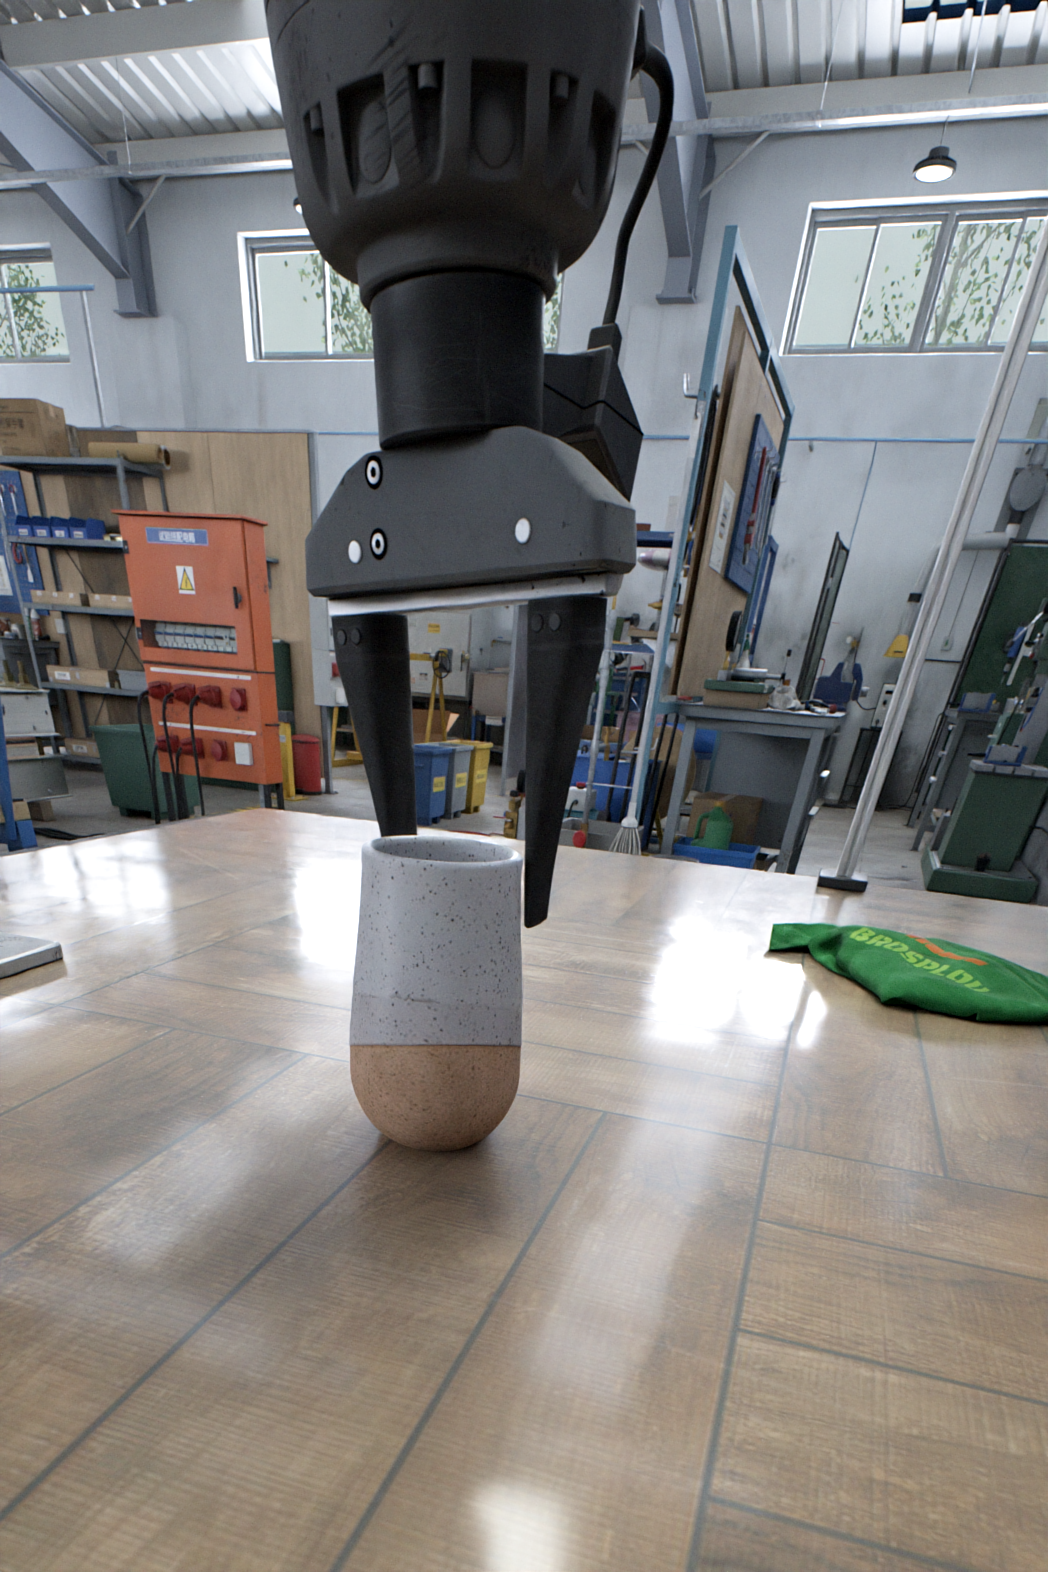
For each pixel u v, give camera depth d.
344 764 8.801
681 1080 0.497
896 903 0.967
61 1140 0.389
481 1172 0.391
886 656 8.450
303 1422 0.257
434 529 0.278
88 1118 0.409
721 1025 0.581
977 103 5.525
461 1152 0.406
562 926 0.778
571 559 0.265
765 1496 0.245
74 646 6.977
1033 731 5.240
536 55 0.203
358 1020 0.365
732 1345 0.300
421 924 0.325
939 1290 0.337
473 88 0.207
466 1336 0.295
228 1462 0.243
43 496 6.379
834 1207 0.386
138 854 0.913
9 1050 0.468
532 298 0.245
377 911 0.331
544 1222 0.359
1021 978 0.663
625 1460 0.253
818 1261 0.348
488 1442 0.255
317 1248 0.332
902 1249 0.360
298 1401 0.264
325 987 0.592
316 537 0.297
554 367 0.283
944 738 7.211
